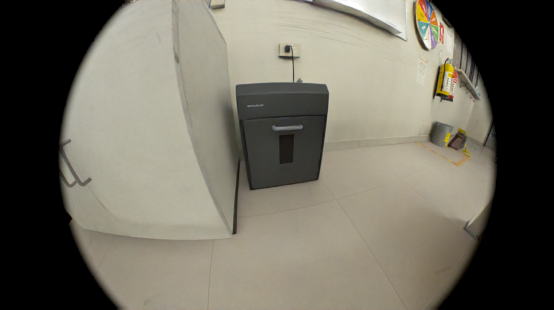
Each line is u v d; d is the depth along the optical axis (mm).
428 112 1035
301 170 611
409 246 307
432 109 1028
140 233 279
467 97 1116
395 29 511
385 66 719
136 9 70
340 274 290
